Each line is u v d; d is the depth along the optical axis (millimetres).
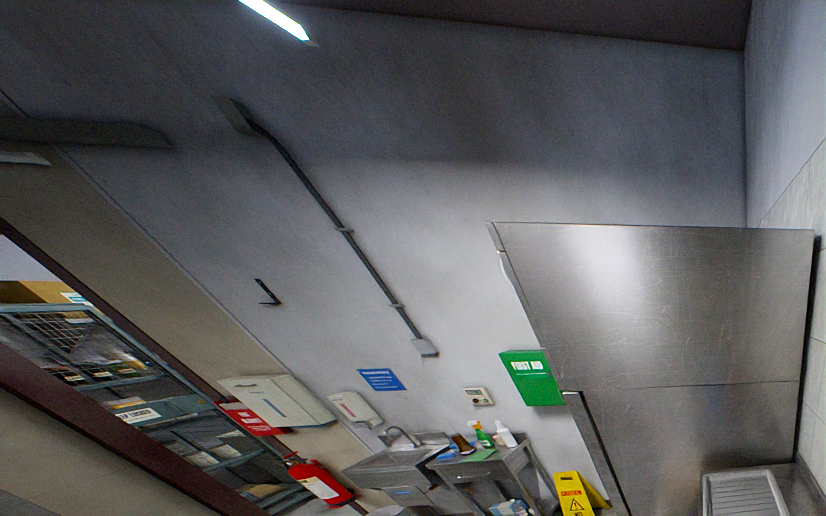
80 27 1063
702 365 809
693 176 1546
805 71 671
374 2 1093
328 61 1180
